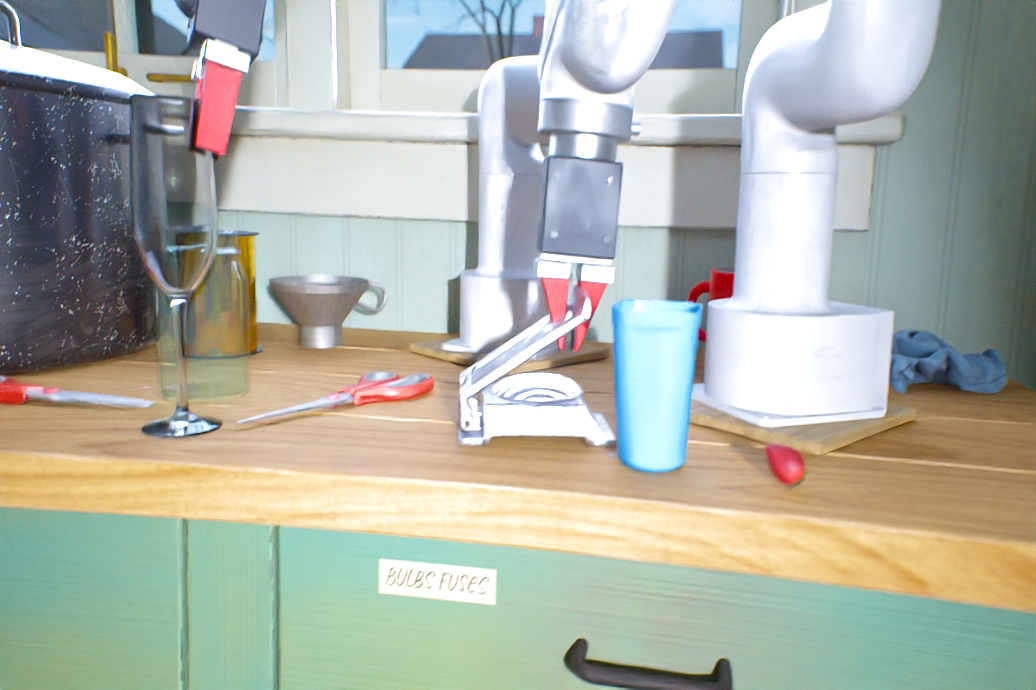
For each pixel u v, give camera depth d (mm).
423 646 644
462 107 1268
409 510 591
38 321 871
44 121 857
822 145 730
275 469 606
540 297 980
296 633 661
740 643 600
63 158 873
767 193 733
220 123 656
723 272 972
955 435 746
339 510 600
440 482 586
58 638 697
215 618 672
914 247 1095
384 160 1186
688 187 1117
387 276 1226
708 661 605
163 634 681
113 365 929
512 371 922
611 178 687
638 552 565
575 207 689
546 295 708
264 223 1249
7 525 692
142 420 723
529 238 988
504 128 970
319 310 1033
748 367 734
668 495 572
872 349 743
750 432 707
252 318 1005
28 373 884
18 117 842
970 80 1063
